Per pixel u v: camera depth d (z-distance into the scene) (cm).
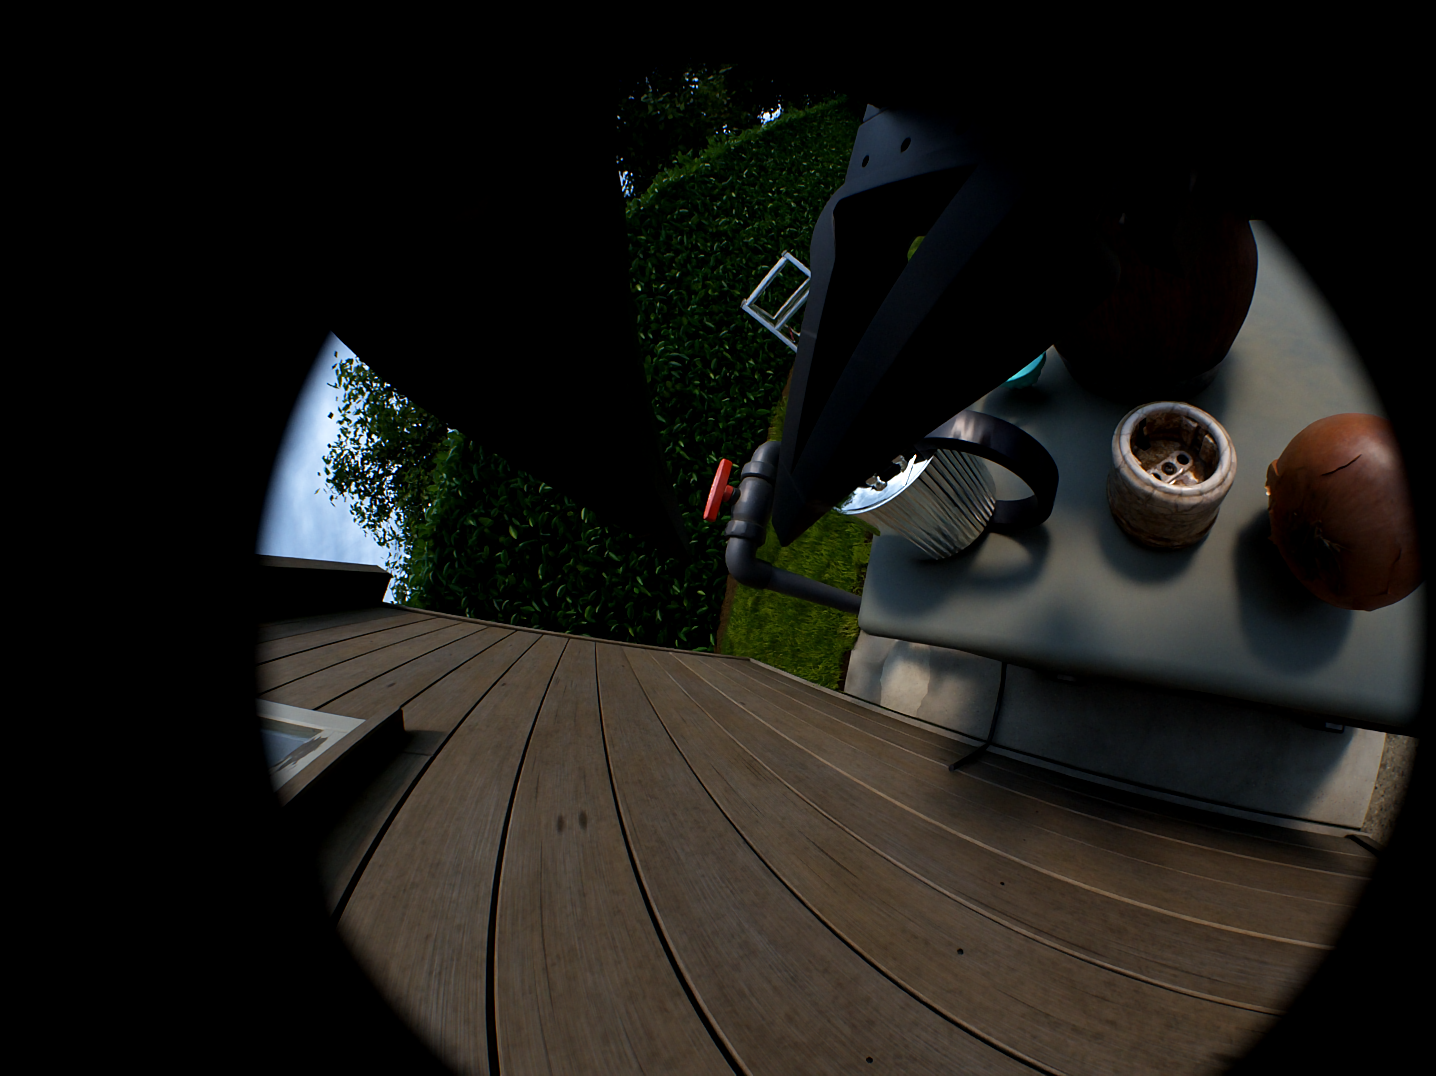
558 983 6.7
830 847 29.7
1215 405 7.0
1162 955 10.0
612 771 32.0
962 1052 7.6
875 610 22.8
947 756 68.0
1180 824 31.3
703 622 217.4
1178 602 9.5
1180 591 9.4
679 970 11.5
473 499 92.0
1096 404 12.3
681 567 196.7
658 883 18.2
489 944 6.1
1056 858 28.3
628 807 26.5
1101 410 12.1
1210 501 6.1
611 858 18.7
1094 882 22.5
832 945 16.5
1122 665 11.4
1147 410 7.4
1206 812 33.2
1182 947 9.7
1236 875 14.6
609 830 21.9
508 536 113.5
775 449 53.5
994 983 12.6
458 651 44.4
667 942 13.3
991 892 23.4
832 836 31.9
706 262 142.8
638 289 114.9
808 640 141.9
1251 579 6.7
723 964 12.9
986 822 38.2
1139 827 33.2
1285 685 5.2
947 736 87.5
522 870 12.6
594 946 10.3
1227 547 7.6
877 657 111.0
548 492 123.4
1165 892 17.4
